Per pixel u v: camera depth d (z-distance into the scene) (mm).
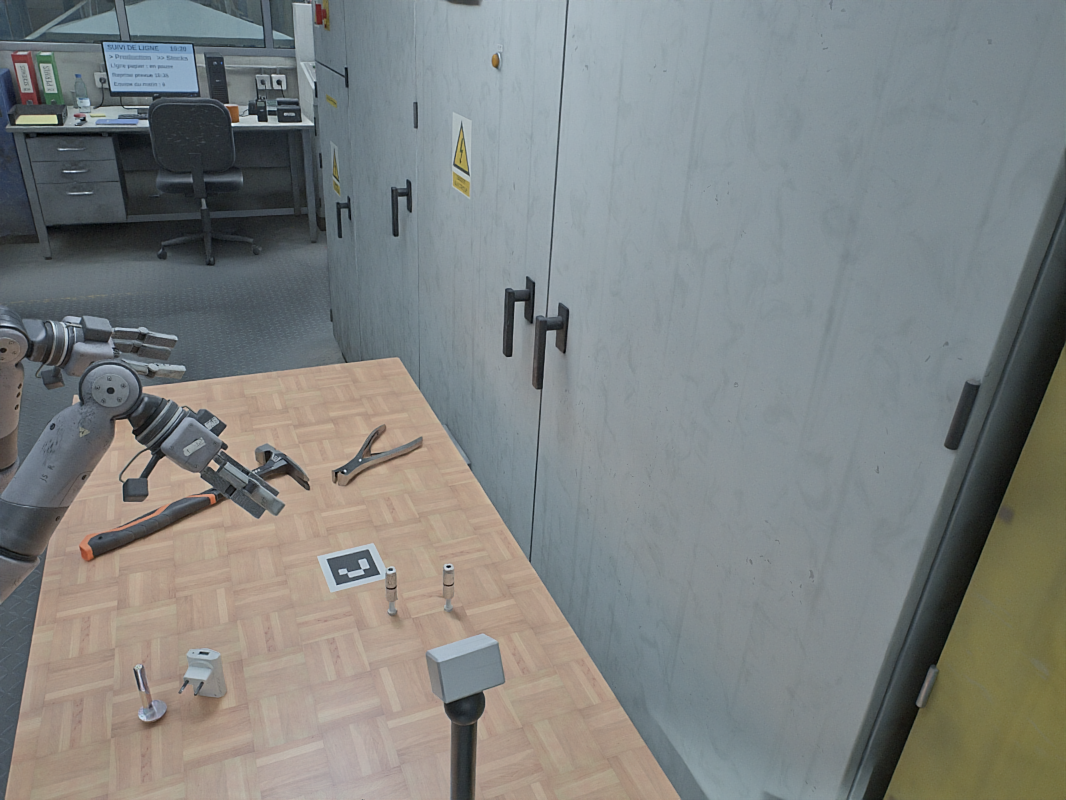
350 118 2609
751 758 990
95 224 5254
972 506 693
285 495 1410
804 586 851
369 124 2377
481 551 1300
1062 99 537
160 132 4243
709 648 1043
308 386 1788
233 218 5559
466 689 492
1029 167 564
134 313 3950
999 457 674
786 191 792
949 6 603
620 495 1216
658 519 1119
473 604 1188
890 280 690
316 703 1011
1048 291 598
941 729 734
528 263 1417
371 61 2248
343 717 994
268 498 1008
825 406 785
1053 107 543
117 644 1080
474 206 1634
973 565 740
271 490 1073
